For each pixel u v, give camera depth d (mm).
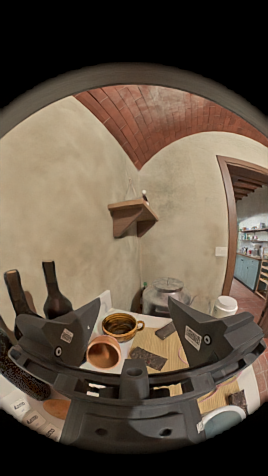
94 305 100
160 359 231
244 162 471
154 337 337
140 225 918
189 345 66
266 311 717
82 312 81
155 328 383
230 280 768
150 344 307
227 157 545
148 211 584
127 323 407
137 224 926
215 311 291
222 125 350
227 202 678
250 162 431
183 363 213
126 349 293
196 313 73
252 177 563
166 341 312
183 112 339
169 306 110
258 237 1941
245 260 2226
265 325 639
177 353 254
